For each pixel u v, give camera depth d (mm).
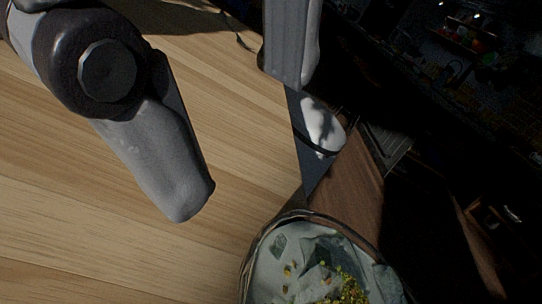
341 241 122
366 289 108
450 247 2710
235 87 465
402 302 118
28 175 187
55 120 229
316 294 86
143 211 215
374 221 2243
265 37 80
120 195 214
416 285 1930
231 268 222
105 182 214
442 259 2432
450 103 2709
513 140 3780
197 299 191
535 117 3929
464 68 5249
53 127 223
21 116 215
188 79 398
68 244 172
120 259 182
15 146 196
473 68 4809
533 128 3907
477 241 3258
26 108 222
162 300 178
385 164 3044
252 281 86
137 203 217
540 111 3900
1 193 172
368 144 3429
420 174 3344
